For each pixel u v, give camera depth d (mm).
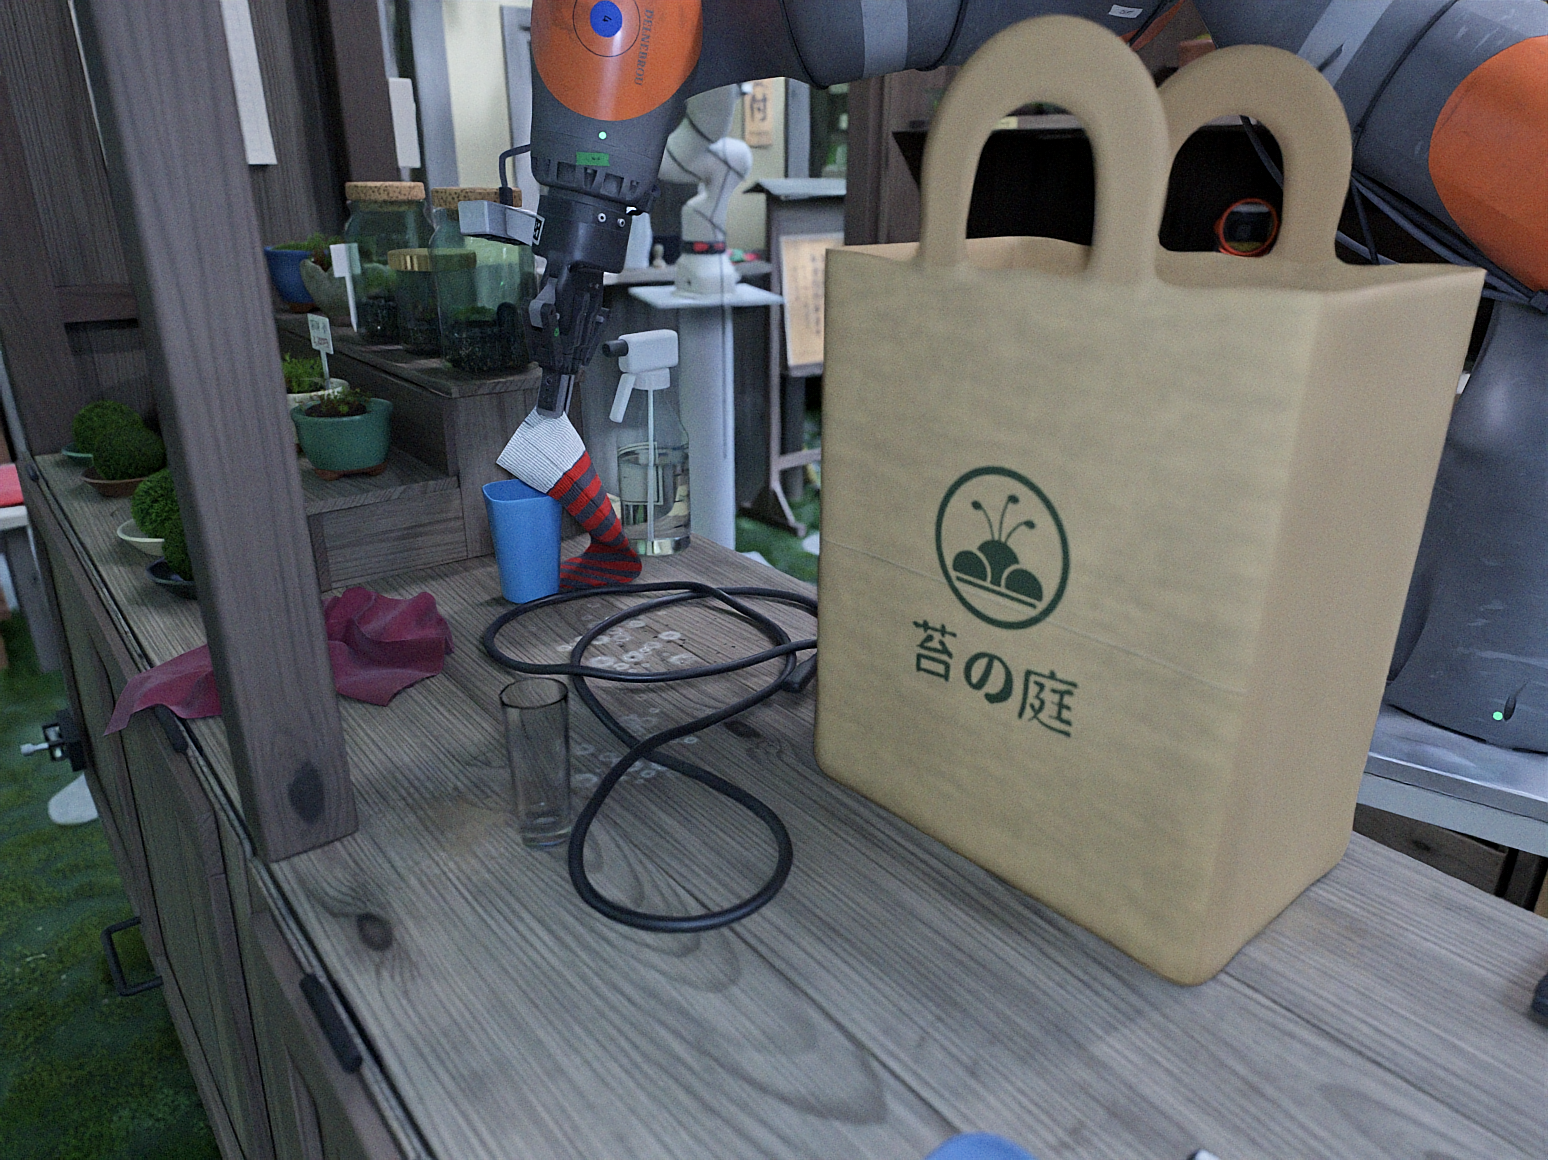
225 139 472
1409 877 586
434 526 1005
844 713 646
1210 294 414
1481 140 667
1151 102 413
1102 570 482
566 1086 449
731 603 916
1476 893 574
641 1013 488
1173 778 477
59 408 1397
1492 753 738
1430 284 445
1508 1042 476
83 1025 1578
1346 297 389
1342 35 712
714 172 2709
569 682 795
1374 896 571
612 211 832
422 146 2861
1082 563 489
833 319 571
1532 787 698
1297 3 719
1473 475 758
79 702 1450
